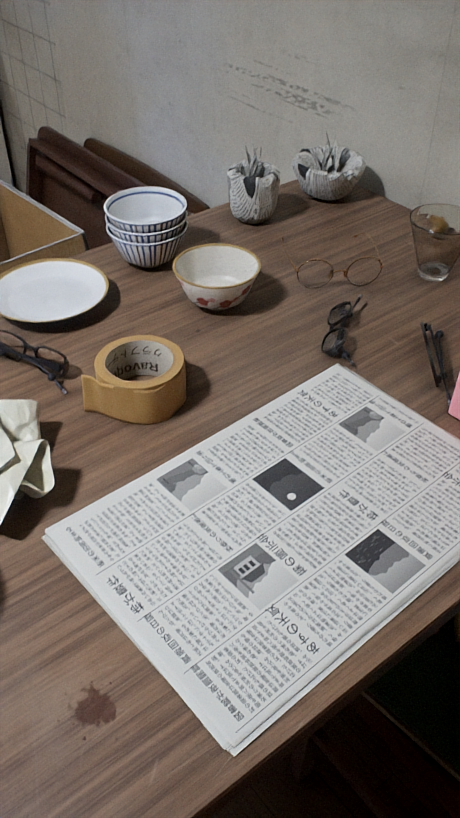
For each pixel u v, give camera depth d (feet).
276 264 3.697
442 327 3.290
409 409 2.860
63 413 2.846
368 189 4.475
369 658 2.072
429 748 2.865
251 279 3.220
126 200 3.651
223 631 2.126
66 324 3.296
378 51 4.009
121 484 2.567
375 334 3.248
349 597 2.215
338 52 4.228
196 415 2.840
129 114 6.260
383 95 4.103
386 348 3.170
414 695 2.942
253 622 2.149
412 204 4.256
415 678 2.997
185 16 5.161
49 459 2.453
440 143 3.938
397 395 2.935
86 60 6.453
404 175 4.216
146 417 2.774
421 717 2.875
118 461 2.652
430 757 2.873
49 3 6.553
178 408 2.860
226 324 3.301
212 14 4.934
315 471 2.608
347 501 2.503
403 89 3.982
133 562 2.308
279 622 2.149
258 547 2.354
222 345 3.182
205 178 5.768
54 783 1.815
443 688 2.965
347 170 4.055
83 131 7.028
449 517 2.452
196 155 5.737
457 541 2.376
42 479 2.459
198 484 2.559
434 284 3.561
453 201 4.024
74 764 1.850
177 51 5.393
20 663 2.057
